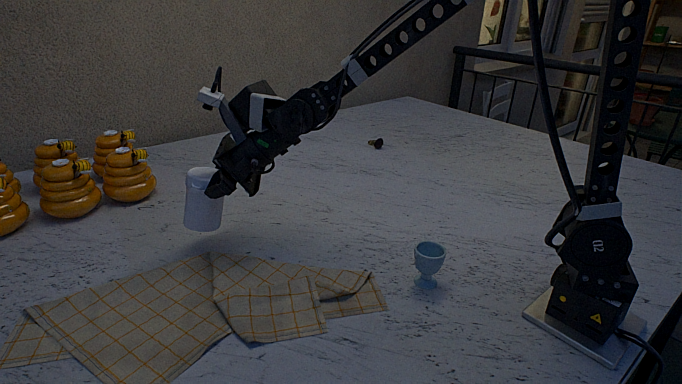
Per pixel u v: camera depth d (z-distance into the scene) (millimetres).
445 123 1569
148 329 600
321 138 1373
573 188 521
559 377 550
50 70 1088
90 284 687
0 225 775
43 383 518
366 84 1878
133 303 647
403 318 638
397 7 1836
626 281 553
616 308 561
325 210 936
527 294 698
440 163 1209
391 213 933
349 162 1194
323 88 621
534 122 3257
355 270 725
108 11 1127
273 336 596
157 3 1199
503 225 900
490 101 2152
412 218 916
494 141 1399
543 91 481
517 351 587
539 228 894
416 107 1766
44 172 825
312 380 533
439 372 551
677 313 1286
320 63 1664
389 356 572
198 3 1273
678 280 746
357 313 643
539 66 471
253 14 1403
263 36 1456
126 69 1206
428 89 2198
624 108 496
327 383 530
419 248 707
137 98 1253
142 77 1242
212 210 725
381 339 599
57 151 932
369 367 554
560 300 618
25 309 616
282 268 727
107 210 906
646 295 706
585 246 552
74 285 684
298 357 566
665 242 859
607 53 484
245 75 1463
